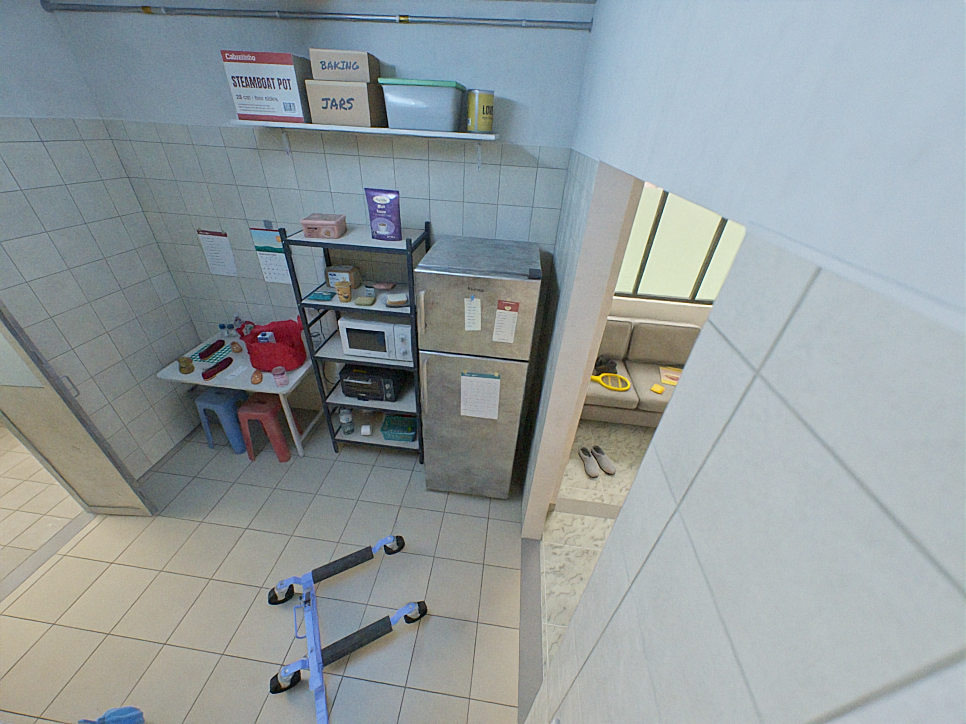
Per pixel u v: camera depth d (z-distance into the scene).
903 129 0.217
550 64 1.679
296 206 2.188
